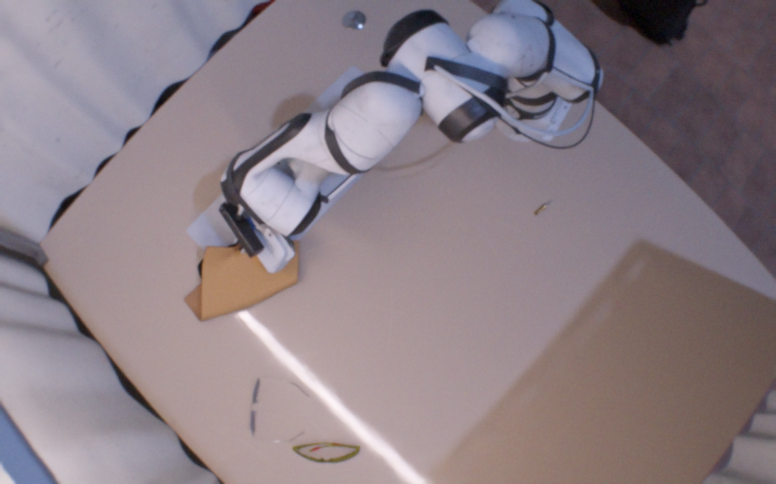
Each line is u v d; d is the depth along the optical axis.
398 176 1.451
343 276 1.409
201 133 1.497
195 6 1.367
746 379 1.309
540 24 0.979
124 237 1.453
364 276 1.407
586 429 1.313
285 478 1.321
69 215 1.473
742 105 2.389
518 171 1.441
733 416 1.293
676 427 1.299
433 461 1.317
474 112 0.878
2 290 1.135
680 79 2.423
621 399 1.322
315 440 1.337
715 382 1.314
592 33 2.481
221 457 1.336
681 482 1.269
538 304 1.376
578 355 1.348
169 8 1.265
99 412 1.133
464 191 1.436
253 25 1.555
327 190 1.447
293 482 1.319
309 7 1.558
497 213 1.423
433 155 1.457
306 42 1.535
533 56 0.935
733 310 1.347
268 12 1.561
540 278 1.388
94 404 1.153
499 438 1.320
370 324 1.385
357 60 1.517
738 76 2.419
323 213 1.436
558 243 1.402
